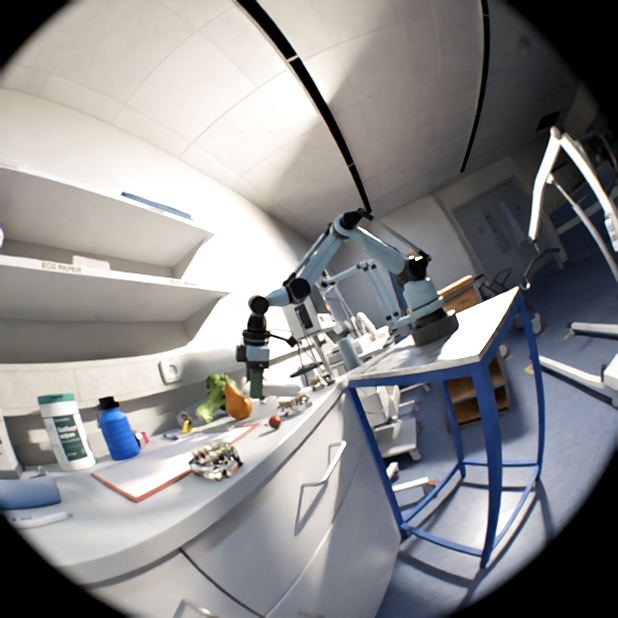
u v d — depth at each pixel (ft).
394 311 2.593
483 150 7.819
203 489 0.585
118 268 2.394
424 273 1.972
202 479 0.677
